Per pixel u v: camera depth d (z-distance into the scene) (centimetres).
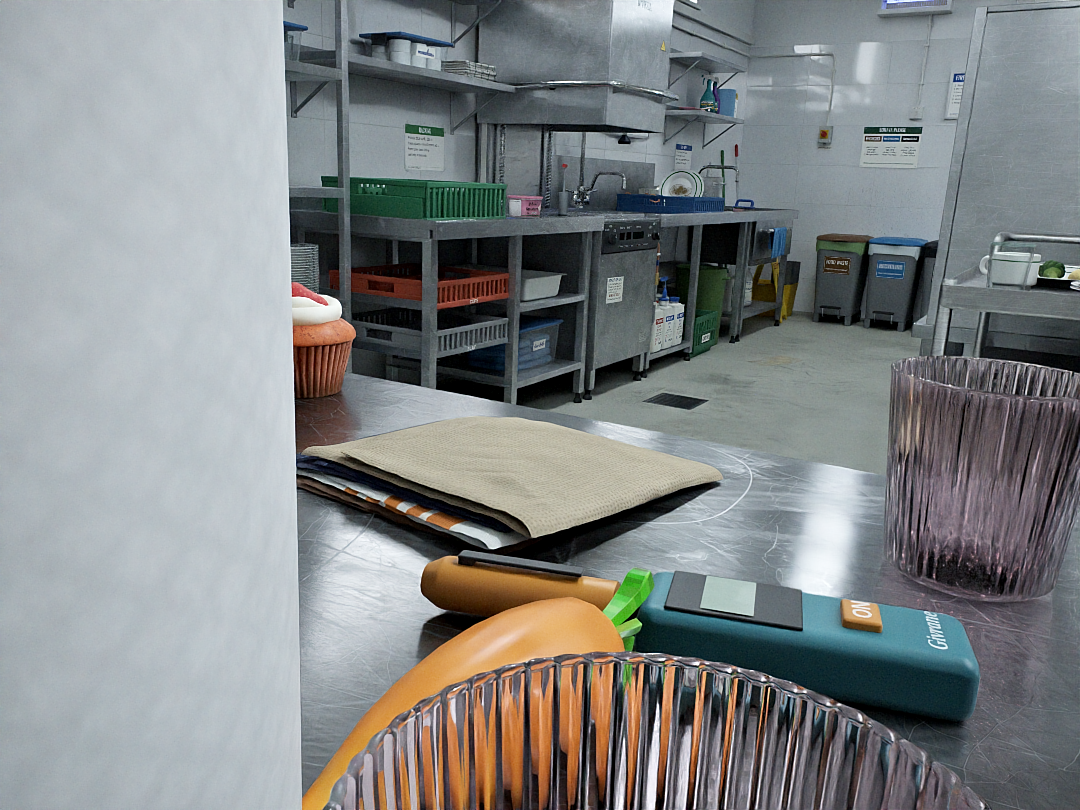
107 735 11.2
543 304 383.5
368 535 40.2
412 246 414.8
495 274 364.5
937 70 677.1
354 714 27.1
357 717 26.9
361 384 68.3
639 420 401.4
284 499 14.3
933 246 660.4
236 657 13.0
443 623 32.7
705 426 396.4
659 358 544.8
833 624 29.2
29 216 9.4
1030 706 29.2
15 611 10.0
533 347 395.2
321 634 31.6
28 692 10.3
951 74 671.6
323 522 41.5
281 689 14.7
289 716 15.3
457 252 445.0
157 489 11.2
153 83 10.3
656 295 483.0
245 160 12.1
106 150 9.9
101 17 9.6
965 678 27.4
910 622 29.6
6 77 9.0
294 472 15.3
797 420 413.4
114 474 10.6
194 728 12.4
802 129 733.6
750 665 29.0
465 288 337.8
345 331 63.6
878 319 692.8
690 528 42.7
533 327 390.1
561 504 40.2
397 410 61.4
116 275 10.2
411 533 40.6
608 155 563.0
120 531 10.8
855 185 720.6
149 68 10.2
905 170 700.2
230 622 12.8
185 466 11.5
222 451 12.2
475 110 415.9
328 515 42.3
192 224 11.1
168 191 10.7
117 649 11.1
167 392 11.1
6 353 9.5
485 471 44.2
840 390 479.0
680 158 657.4
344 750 20.6
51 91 9.3
